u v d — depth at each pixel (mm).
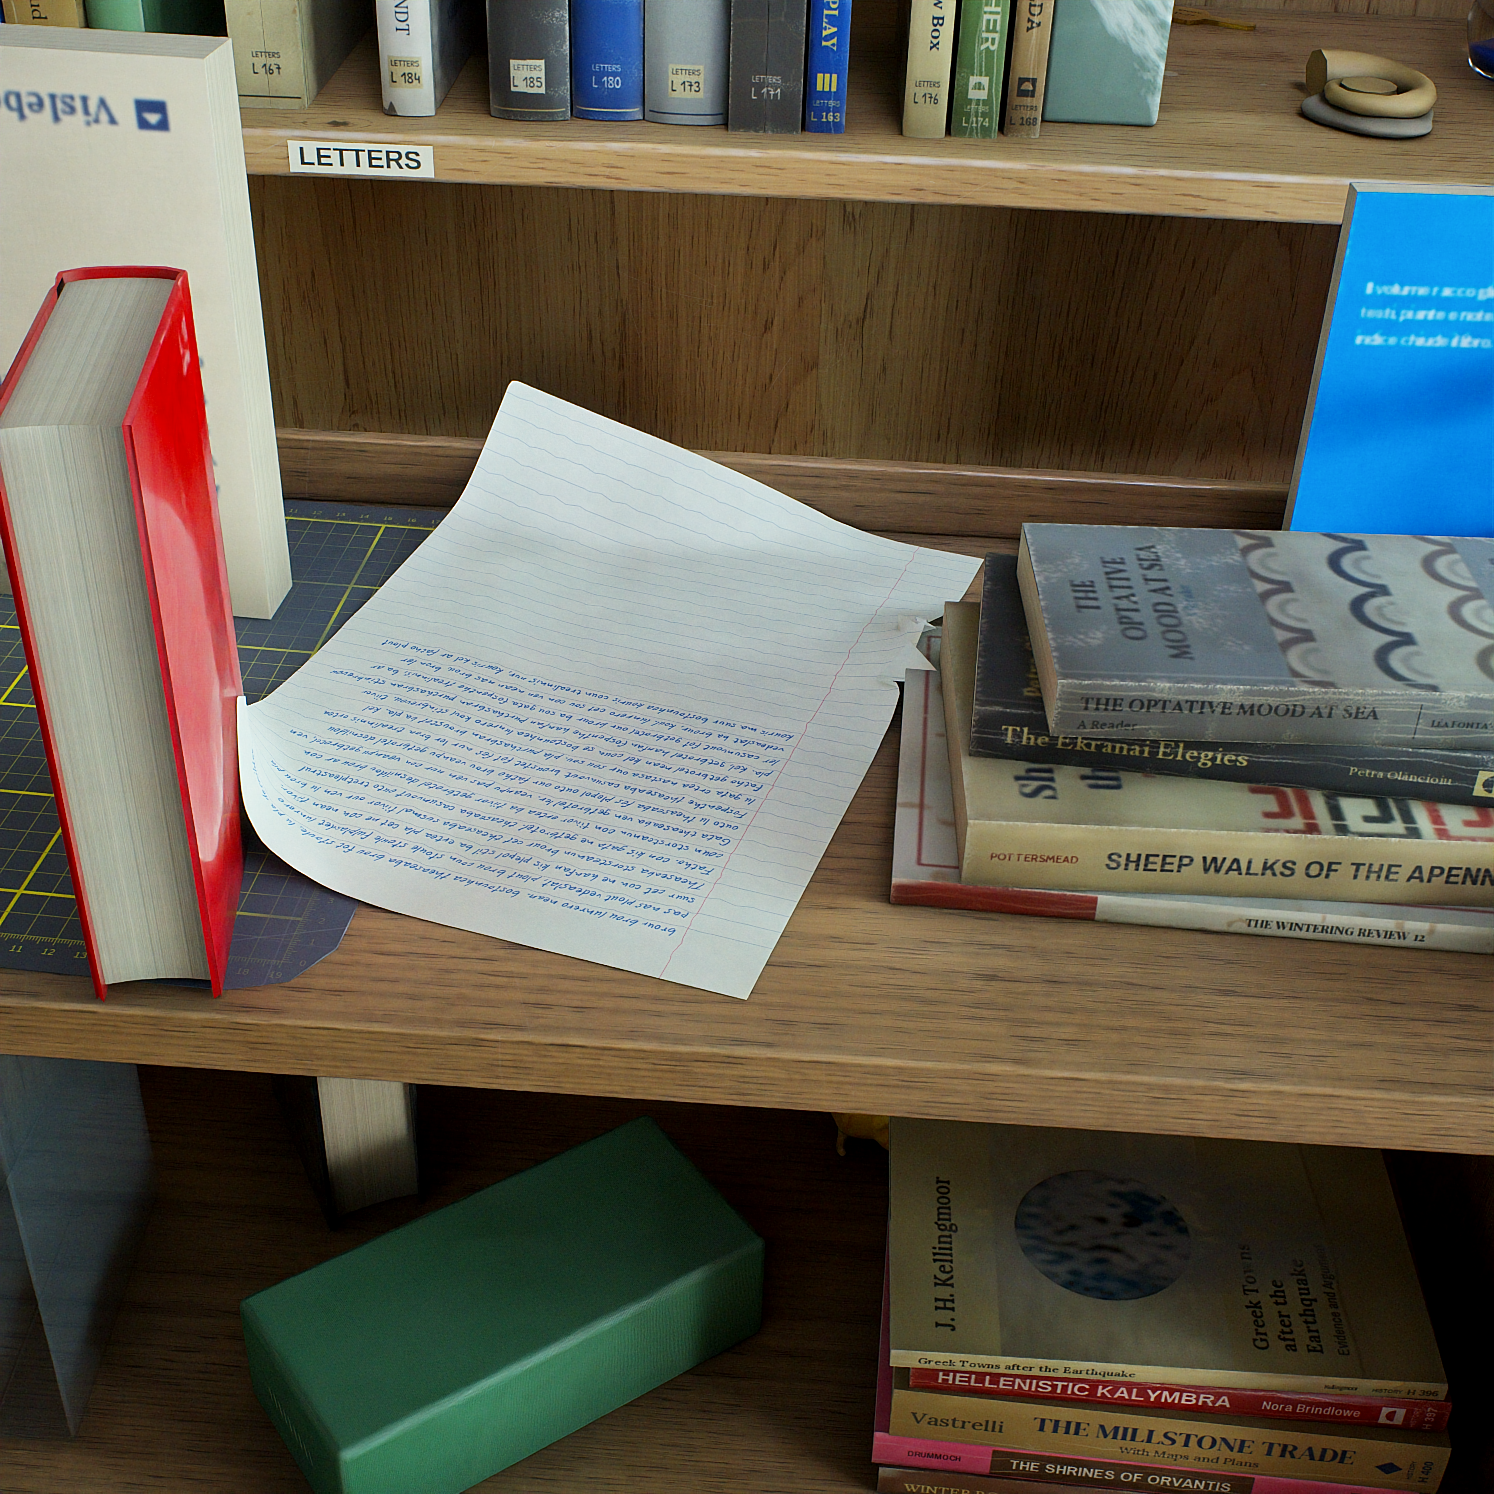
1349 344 717
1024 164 805
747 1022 580
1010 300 1117
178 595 532
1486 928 609
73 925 607
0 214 676
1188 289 1107
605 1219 847
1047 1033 579
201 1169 946
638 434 825
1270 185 803
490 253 1119
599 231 1108
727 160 810
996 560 705
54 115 653
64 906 614
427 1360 783
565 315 1138
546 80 821
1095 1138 851
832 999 589
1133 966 606
